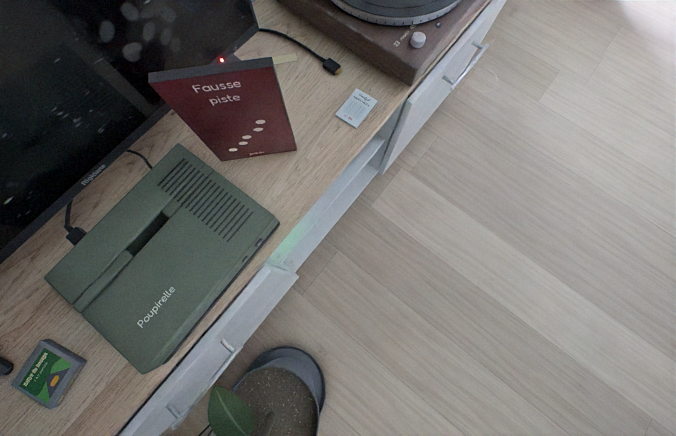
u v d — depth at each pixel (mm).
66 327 398
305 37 538
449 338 840
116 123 374
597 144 1015
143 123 408
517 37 1143
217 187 394
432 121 1037
